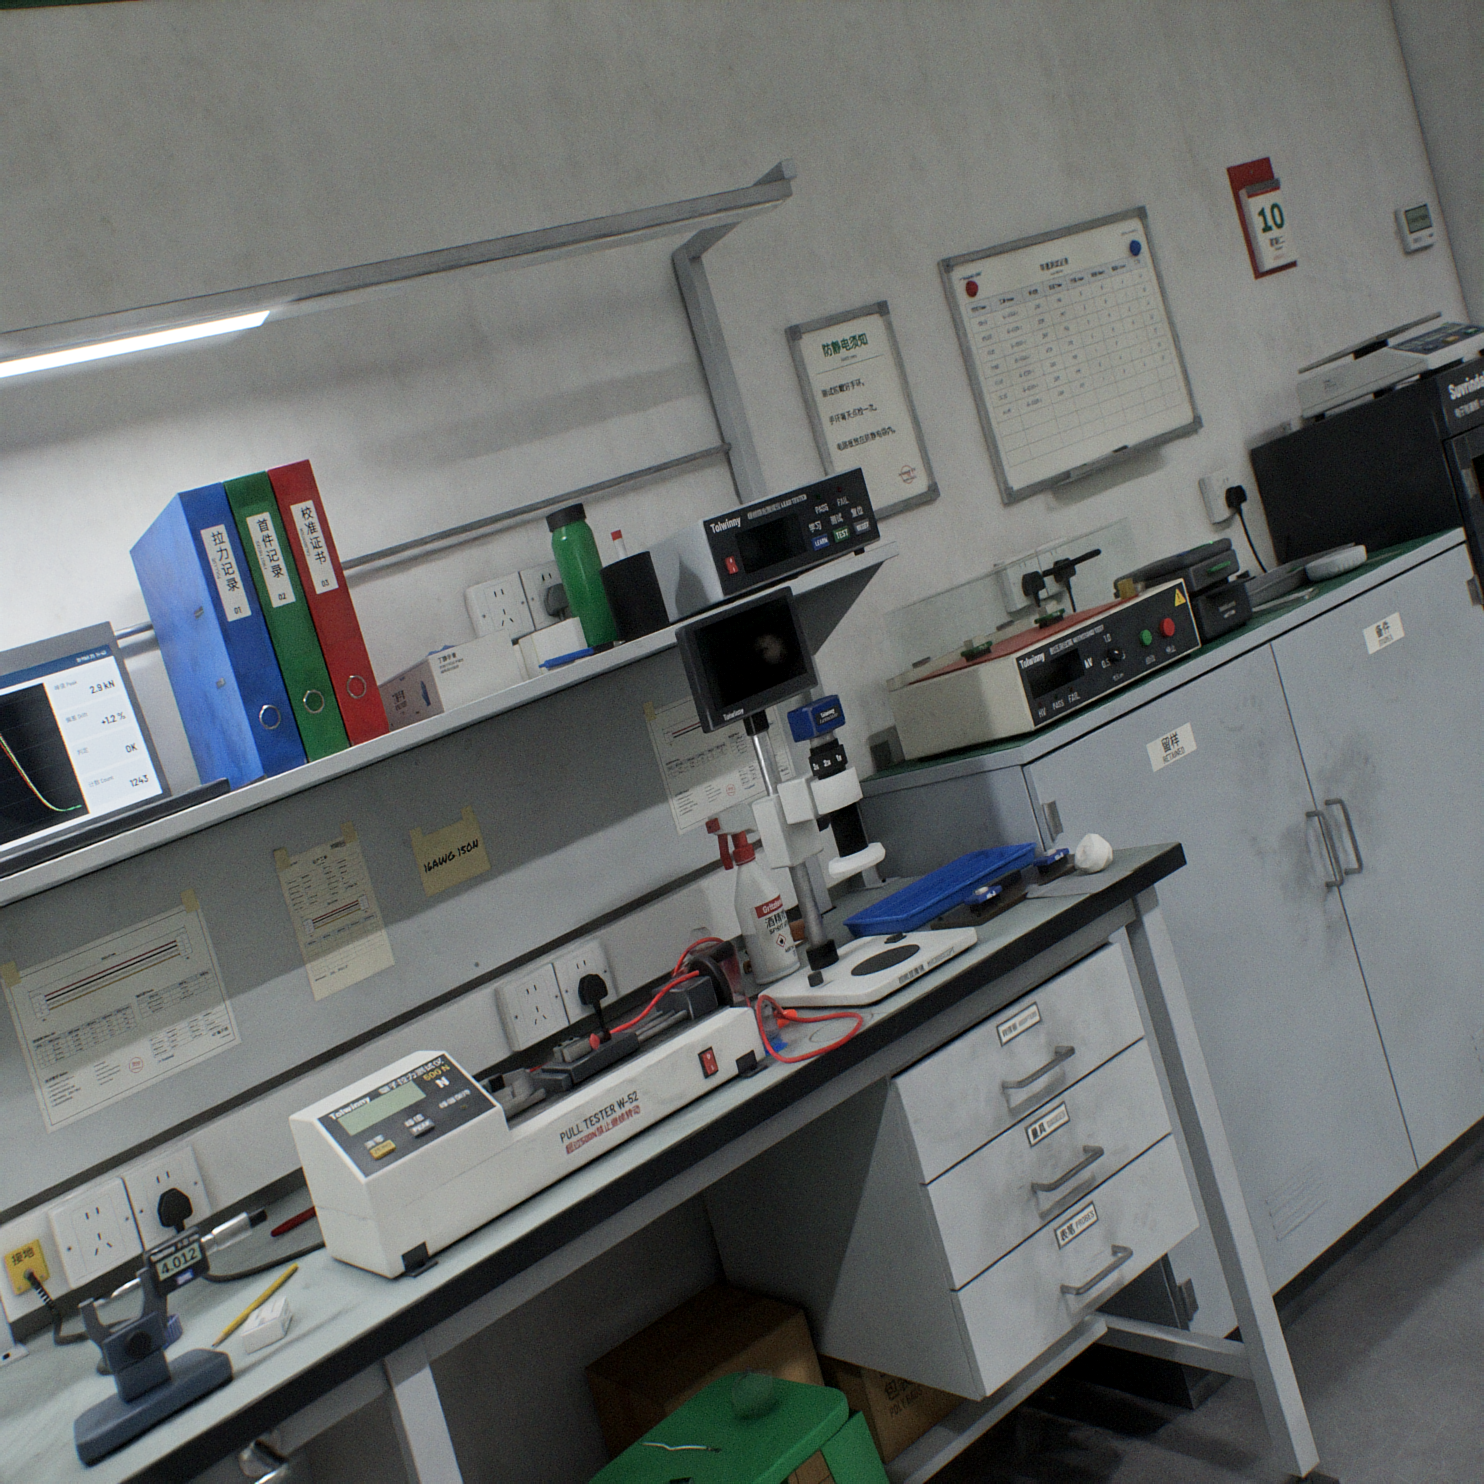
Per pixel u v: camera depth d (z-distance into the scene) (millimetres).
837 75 3047
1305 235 3738
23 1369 1933
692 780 2662
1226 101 3641
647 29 2828
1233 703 2756
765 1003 2191
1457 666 3096
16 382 2212
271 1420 1514
